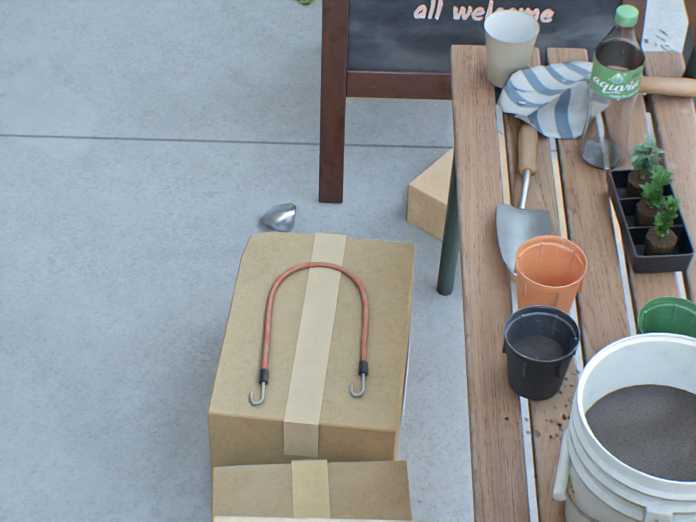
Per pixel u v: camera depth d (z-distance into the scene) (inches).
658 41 124.15
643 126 87.96
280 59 121.15
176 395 96.62
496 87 91.94
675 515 62.22
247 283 91.55
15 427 94.49
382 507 80.31
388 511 80.14
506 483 69.80
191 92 117.95
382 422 84.33
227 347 87.91
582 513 64.47
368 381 86.39
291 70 120.20
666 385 67.80
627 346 65.88
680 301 73.77
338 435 84.63
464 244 80.74
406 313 90.16
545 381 72.04
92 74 119.20
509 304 77.74
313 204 109.39
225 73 119.72
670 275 79.50
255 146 113.68
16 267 104.20
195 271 104.37
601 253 80.52
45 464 92.55
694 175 85.08
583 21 102.33
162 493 91.27
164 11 125.26
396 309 90.37
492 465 70.50
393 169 112.27
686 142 87.06
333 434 84.62
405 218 108.27
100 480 91.82
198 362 98.61
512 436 71.73
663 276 79.44
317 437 84.71
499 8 101.87
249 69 120.15
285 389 85.81
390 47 103.38
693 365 66.58
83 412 95.46
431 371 98.58
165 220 107.83
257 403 84.76
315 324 89.32
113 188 110.04
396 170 112.20
